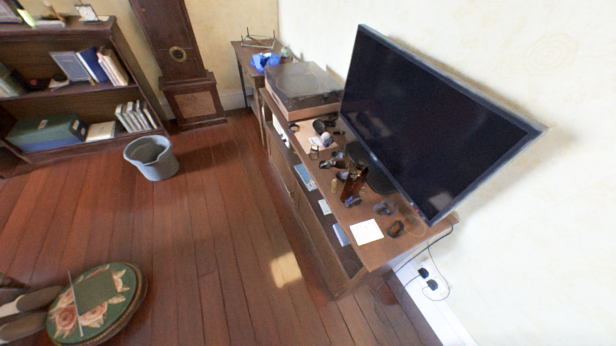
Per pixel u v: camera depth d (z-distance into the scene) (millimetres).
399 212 825
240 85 2295
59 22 1262
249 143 2061
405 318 1194
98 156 1785
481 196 757
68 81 1571
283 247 1402
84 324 926
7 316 1056
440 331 1121
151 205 1524
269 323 1123
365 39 813
